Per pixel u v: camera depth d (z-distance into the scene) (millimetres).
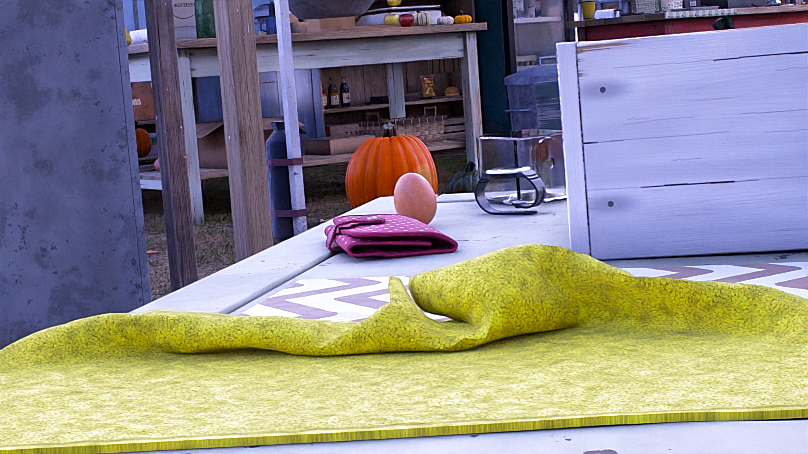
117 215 2818
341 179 7336
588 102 1073
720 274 981
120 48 2803
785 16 7776
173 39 2739
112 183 2808
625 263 1067
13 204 2687
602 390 658
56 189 2738
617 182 1077
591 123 1075
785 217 1053
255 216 3733
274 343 789
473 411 633
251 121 3711
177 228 2766
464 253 1186
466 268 801
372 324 773
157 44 2720
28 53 2689
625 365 706
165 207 2782
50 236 2735
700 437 577
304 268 1160
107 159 2799
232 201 3765
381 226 1223
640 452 562
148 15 2732
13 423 672
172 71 2741
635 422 603
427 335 768
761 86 1044
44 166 2720
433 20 6580
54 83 2724
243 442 616
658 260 1069
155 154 6579
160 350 818
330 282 1077
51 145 2727
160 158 2772
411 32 6156
